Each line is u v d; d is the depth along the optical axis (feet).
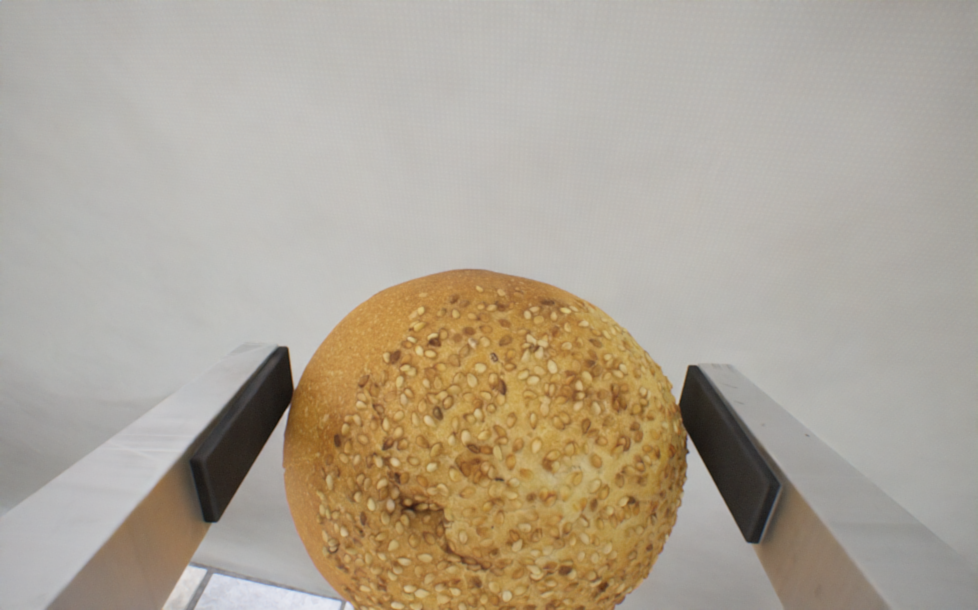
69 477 0.204
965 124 0.563
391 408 0.255
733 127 0.621
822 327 0.812
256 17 0.636
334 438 0.262
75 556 0.170
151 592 0.204
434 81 0.641
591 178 0.704
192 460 0.226
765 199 0.677
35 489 2.424
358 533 0.256
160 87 0.770
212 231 0.986
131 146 0.894
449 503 0.249
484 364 0.254
